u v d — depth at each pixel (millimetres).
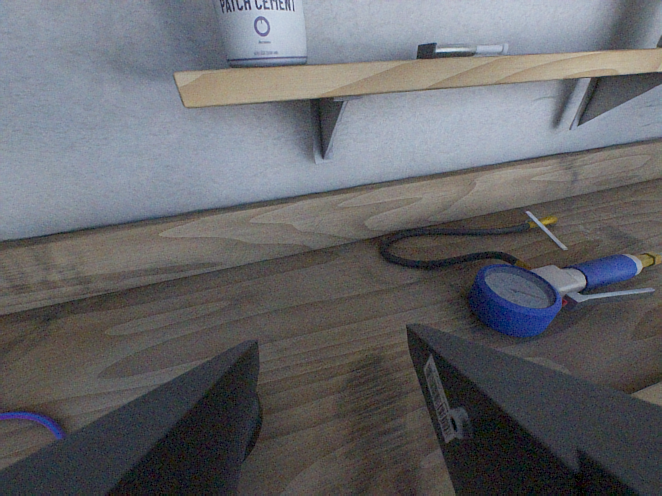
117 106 249
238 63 181
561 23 331
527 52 339
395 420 198
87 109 244
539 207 462
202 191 314
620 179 505
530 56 205
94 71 232
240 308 296
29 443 195
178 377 72
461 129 371
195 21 233
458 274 328
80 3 209
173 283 335
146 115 259
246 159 309
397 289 310
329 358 241
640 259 305
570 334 252
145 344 261
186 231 310
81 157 262
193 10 229
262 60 177
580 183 476
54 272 291
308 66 166
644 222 409
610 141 475
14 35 208
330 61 280
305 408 207
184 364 242
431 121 351
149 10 222
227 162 304
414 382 220
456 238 393
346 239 387
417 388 216
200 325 278
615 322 261
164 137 273
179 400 59
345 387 219
